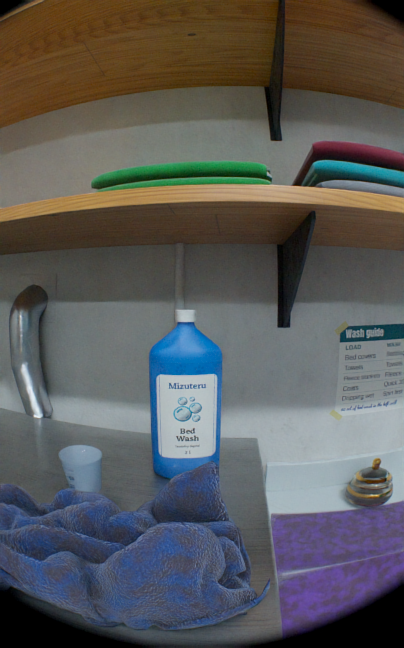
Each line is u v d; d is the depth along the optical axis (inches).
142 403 27.55
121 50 20.00
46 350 28.57
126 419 27.73
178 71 23.95
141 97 27.46
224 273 26.72
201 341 18.33
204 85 26.44
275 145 26.13
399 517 17.00
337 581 11.31
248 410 26.56
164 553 6.55
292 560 15.27
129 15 15.44
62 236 22.18
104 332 27.87
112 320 27.78
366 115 24.98
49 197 28.49
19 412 26.89
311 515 20.64
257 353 26.47
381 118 24.78
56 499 10.16
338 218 16.61
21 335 24.94
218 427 18.49
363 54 17.56
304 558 15.23
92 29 16.46
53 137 28.53
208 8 15.09
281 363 26.25
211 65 22.97
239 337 26.62
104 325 27.87
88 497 10.19
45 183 28.57
